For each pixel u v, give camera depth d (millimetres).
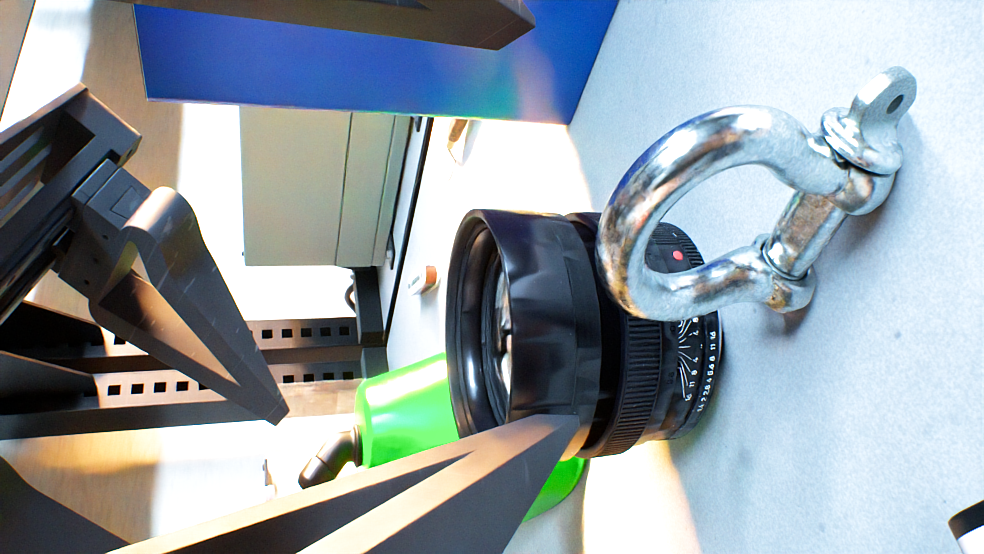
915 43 160
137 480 849
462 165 525
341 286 1093
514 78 312
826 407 187
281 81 286
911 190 162
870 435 173
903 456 164
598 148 313
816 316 190
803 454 195
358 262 824
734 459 225
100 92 1190
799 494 197
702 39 238
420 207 665
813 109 190
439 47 291
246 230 744
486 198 470
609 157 303
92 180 210
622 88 292
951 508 153
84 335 776
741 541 221
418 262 676
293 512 92
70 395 782
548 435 101
